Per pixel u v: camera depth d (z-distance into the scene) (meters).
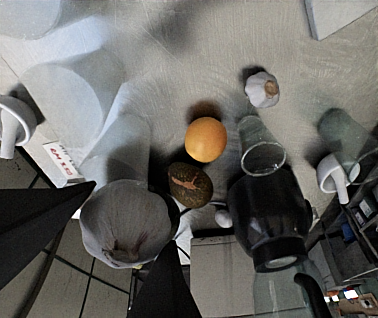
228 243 0.554
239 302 0.427
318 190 0.454
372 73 0.239
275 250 0.291
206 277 0.489
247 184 0.371
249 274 0.477
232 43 0.224
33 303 1.124
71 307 1.493
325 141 0.339
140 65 0.243
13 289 1.063
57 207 0.061
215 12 0.196
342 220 2.045
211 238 0.574
